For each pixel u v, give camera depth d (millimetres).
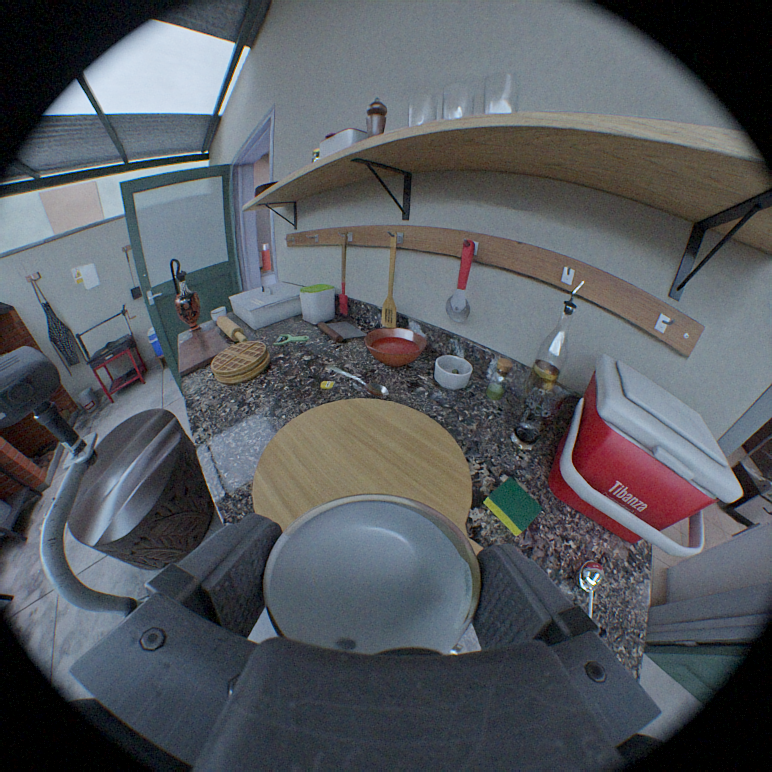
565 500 299
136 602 117
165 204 843
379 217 581
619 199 182
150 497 583
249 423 428
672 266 166
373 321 786
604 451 220
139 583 513
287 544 72
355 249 710
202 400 472
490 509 311
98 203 1156
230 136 877
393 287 686
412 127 206
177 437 857
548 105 149
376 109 266
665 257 170
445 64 176
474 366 594
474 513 308
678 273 161
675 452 134
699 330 158
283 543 67
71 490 101
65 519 79
